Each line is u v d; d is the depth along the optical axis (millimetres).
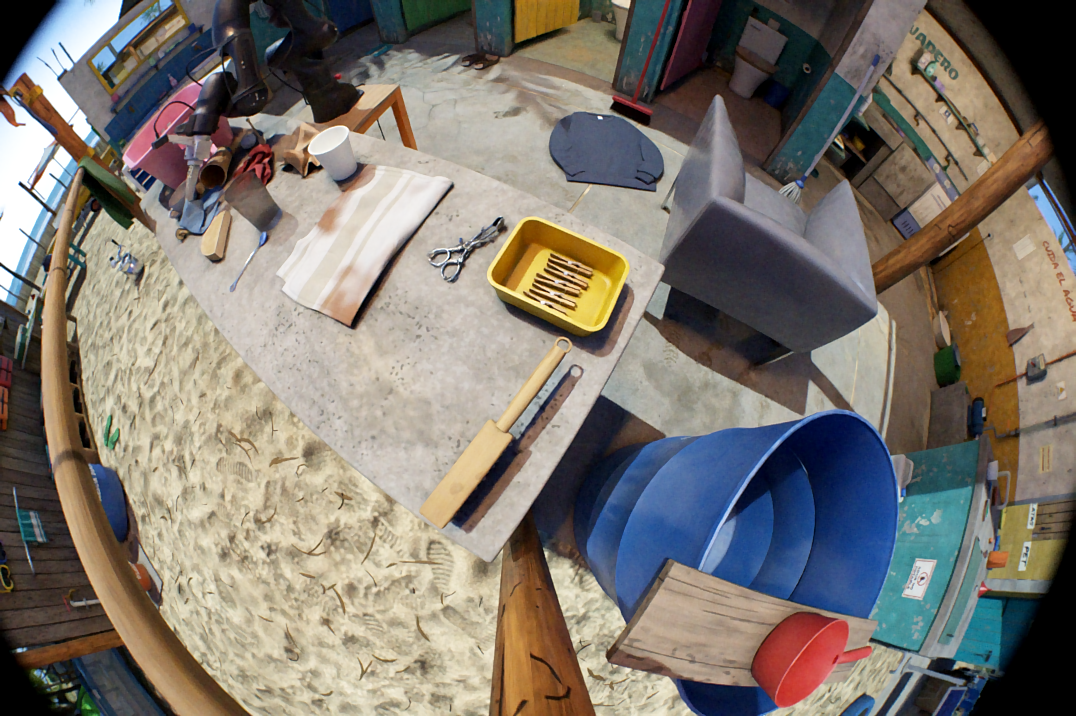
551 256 531
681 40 1290
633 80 1683
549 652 218
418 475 447
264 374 484
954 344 1054
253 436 1228
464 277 526
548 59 1964
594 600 1066
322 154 503
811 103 1006
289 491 1171
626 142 1650
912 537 663
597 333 501
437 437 461
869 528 382
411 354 493
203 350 1343
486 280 524
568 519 1160
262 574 1056
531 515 930
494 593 1087
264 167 602
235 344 499
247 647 921
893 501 331
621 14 1799
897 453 1148
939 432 1021
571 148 1599
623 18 1842
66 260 117
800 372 1301
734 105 1905
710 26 1397
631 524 602
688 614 294
